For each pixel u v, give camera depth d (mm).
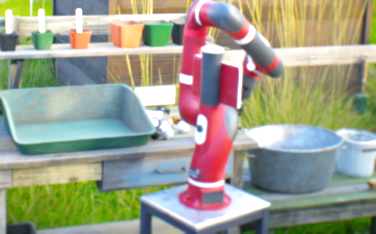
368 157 3820
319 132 3855
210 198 2908
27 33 3563
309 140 3877
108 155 3058
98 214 4374
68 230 3658
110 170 3089
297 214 3479
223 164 2913
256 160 3599
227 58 3823
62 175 3029
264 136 3853
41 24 3466
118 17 3692
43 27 3435
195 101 3044
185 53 3072
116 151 3093
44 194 4502
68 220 4159
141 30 3532
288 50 3928
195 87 3007
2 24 3519
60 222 4203
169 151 3141
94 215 4091
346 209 3562
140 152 3100
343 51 4035
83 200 4533
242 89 3291
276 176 3563
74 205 4375
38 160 2968
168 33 3574
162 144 3198
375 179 3673
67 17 3611
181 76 3097
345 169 3862
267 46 3067
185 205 2923
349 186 3714
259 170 3602
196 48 3057
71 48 3478
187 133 3358
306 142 3882
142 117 3269
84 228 3685
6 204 4418
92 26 3658
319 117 5493
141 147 3152
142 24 3543
